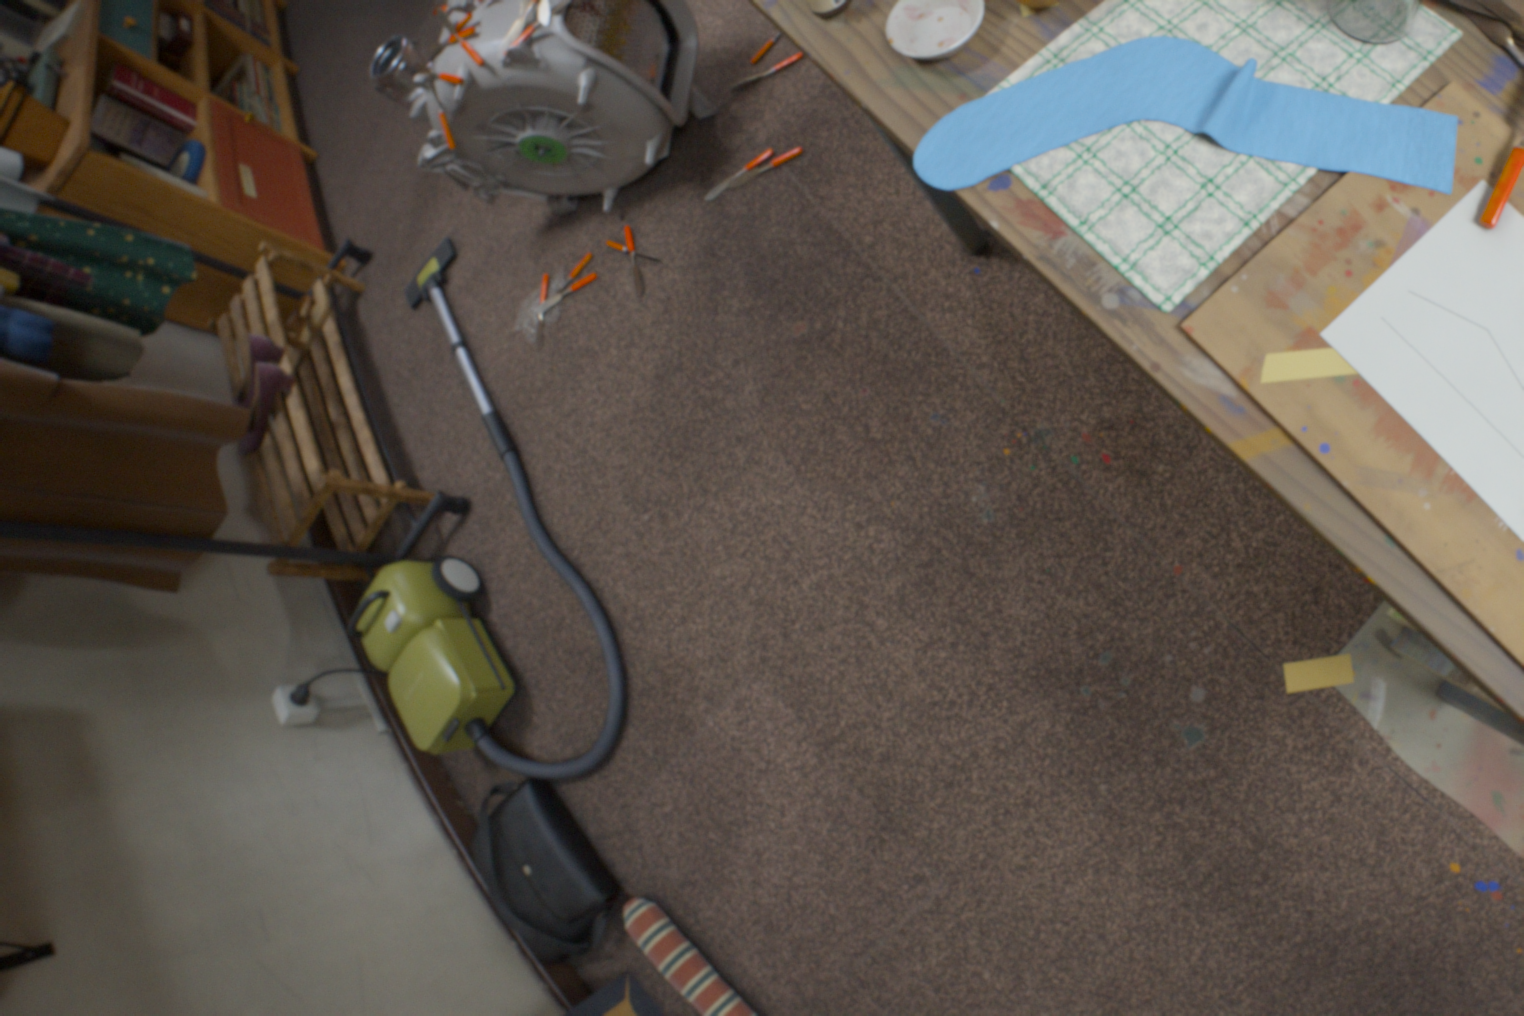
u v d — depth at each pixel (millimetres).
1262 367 492
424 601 1011
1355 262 509
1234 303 501
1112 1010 1031
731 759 1118
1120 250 516
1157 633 1180
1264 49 556
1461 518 469
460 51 872
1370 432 482
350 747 908
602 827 1075
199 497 693
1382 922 1068
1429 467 477
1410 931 1063
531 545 1196
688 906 1049
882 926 1058
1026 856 1094
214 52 1261
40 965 304
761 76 1422
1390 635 1177
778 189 1364
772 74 1432
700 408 1262
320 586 1056
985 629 1179
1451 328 497
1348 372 491
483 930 901
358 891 739
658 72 1197
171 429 623
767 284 1317
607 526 1208
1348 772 1128
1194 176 529
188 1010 412
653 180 1377
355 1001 610
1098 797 1119
